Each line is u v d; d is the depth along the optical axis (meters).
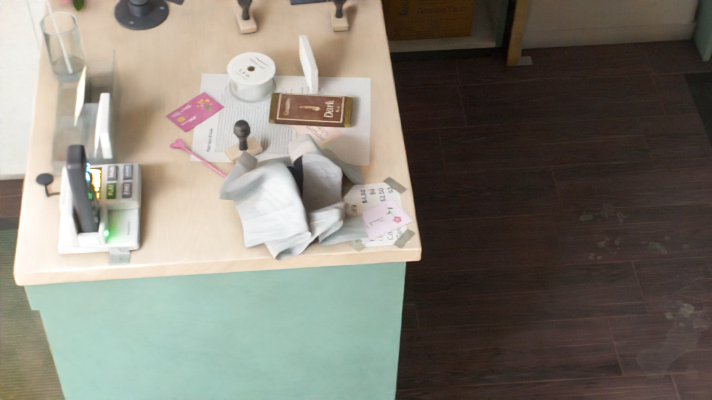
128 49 2.154
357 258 1.870
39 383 2.763
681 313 2.934
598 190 3.188
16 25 2.715
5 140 2.979
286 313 1.969
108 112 1.930
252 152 1.977
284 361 2.073
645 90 3.442
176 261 1.841
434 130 3.324
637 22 3.515
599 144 3.299
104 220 1.838
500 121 3.351
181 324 1.965
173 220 1.895
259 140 2.013
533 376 2.803
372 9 2.241
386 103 2.077
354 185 1.950
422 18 3.358
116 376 2.059
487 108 3.384
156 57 2.142
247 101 2.071
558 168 3.238
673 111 3.388
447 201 3.153
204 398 2.137
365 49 2.168
